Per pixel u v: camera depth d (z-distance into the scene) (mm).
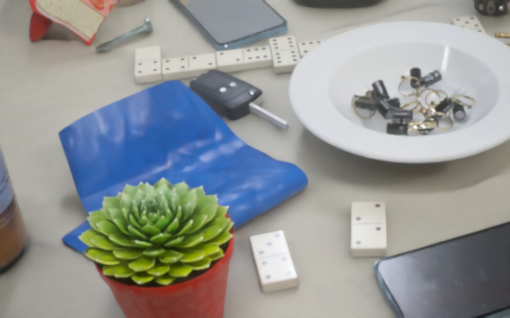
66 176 764
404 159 675
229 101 805
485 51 782
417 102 767
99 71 891
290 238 683
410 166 737
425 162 674
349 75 790
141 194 591
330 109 735
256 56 868
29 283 667
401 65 806
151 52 891
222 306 609
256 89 817
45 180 763
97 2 918
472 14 918
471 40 797
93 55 916
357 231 668
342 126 714
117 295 579
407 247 664
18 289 663
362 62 799
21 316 641
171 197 580
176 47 913
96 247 578
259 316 624
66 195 745
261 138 783
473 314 597
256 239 671
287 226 693
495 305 601
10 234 665
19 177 769
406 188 716
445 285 619
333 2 940
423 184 718
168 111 748
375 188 719
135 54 891
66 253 690
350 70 792
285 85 843
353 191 719
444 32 811
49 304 649
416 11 931
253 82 851
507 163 729
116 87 865
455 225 678
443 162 737
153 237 555
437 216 687
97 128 723
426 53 804
